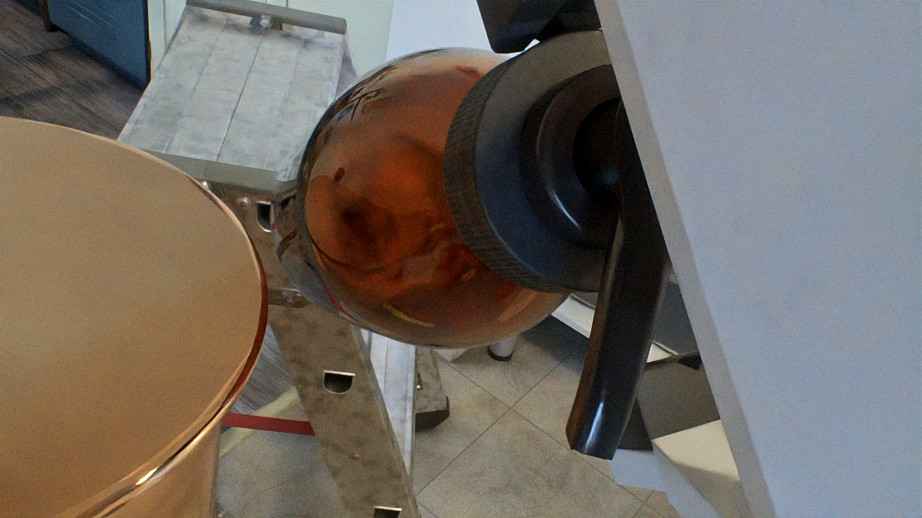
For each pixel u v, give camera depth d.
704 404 0.111
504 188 0.120
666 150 0.073
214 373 0.167
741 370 0.070
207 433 0.158
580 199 0.114
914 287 0.053
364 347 1.014
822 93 0.056
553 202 0.114
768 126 0.061
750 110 0.062
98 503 0.143
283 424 1.117
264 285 0.189
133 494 0.146
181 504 0.183
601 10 0.079
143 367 0.166
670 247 0.077
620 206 0.104
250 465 1.538
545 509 1.584
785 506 0.069
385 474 1.129
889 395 0.056
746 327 0.068
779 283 0.063
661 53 0.070
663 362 0.122
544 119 0.114
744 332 0.068
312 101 1.036
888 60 0.051
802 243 0.060
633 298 0.101
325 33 1.168
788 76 0.058
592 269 0.124
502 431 1.705
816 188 0.058
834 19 0.054
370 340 1.076
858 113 0.053
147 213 0.200
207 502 0.204
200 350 0.171
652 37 0.071
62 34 2.558
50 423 0.153
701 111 0.067
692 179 0.070
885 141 0.052
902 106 0.051
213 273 0.189
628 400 0.101
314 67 1.102
